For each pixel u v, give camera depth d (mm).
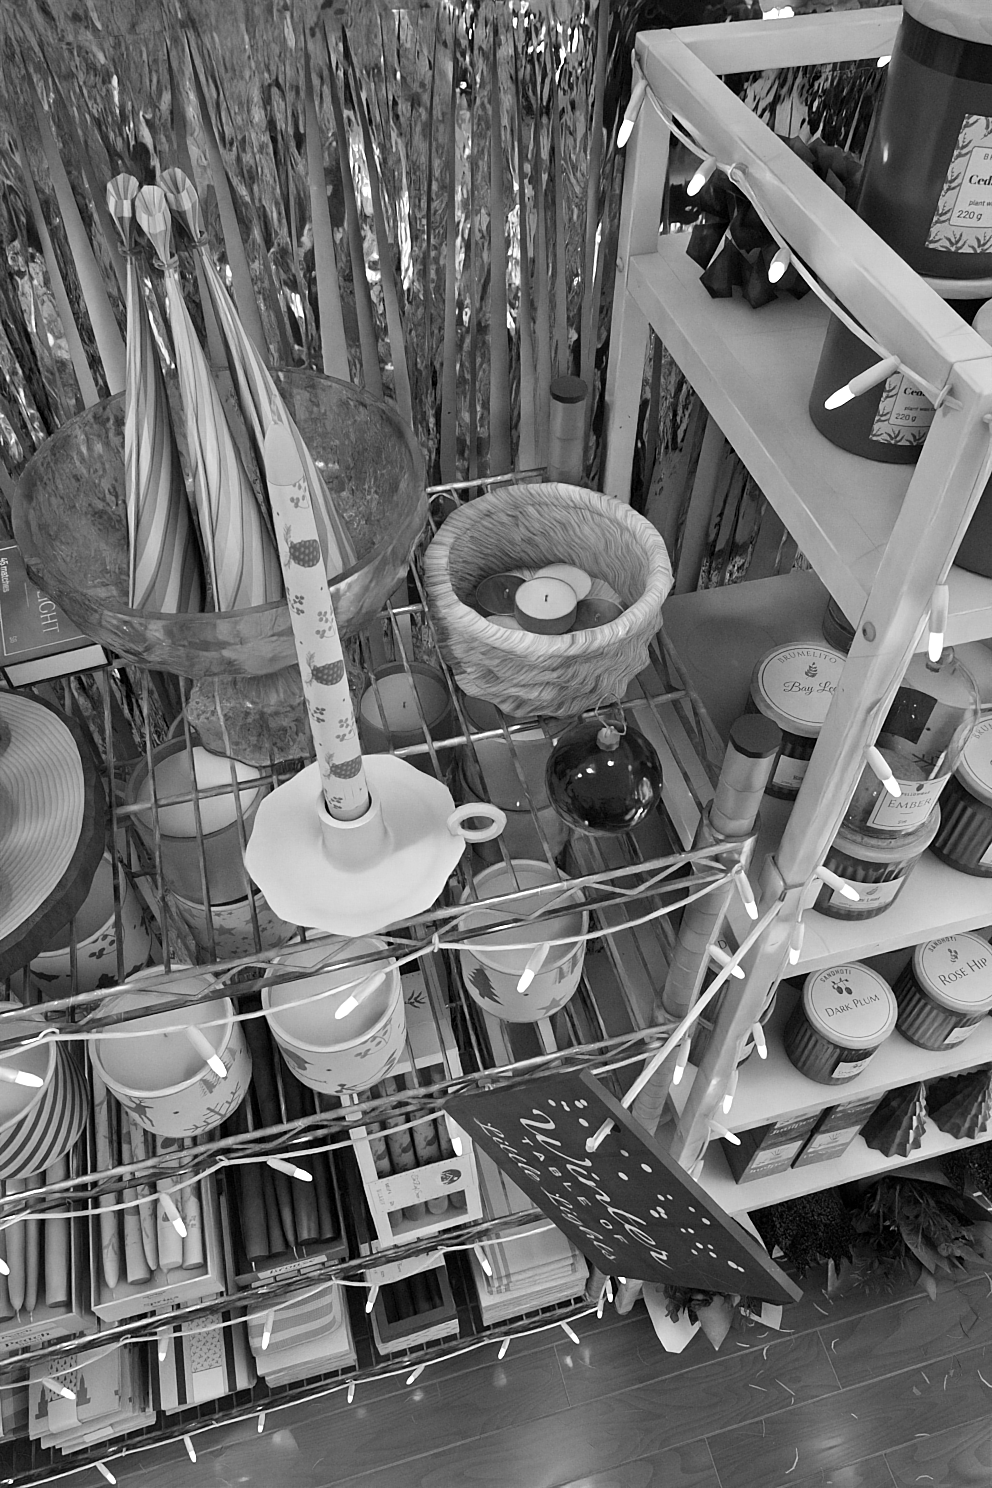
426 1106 765
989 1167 1389
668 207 719
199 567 547
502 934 738
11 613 674
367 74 603
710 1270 597
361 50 594
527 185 673
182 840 670
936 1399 1494
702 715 651
